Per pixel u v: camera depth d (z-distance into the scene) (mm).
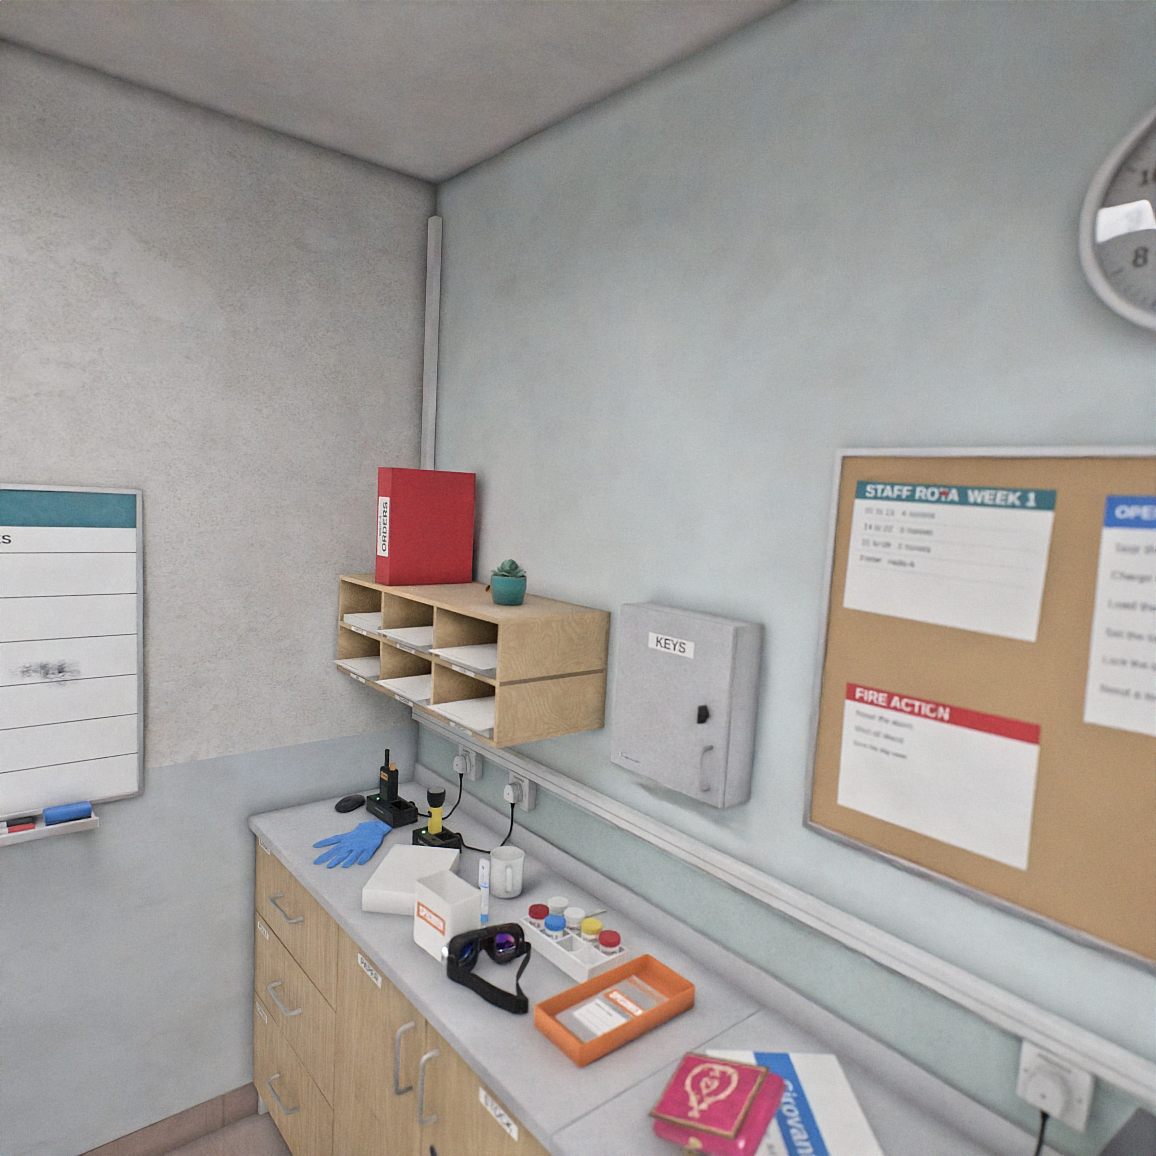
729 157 1518
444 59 1650
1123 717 1039
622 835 1805
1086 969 1095
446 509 2115
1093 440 1069
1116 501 1038
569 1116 1209
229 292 2015
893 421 1282
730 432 1535
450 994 1481
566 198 1889
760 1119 1084
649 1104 1242
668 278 1647
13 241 1730
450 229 2288
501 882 1827
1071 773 1088
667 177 1641
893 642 1278
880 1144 1191
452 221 2278
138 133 1852
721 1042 1392
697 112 1575
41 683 1848
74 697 1893
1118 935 1052
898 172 1264
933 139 1221
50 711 1866
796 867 1449
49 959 1942
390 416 2331
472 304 2212
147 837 2048
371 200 2218
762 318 1470
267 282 2070
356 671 2095
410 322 2336
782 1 1399
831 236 1358
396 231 2275
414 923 1644
